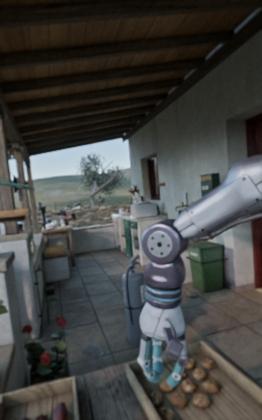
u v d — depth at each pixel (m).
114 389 0.800
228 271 3.588
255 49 2.713
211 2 2.213
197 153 3.974
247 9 2.579
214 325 2.705
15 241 2.674
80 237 6.968
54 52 2.447
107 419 0.694
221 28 2.826
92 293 3.966
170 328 0.427
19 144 4.348
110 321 3.019
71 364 2.305
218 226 0.393
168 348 0.370
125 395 0.771
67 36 2.315
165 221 0.430
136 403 0.738
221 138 3.395
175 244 0.405
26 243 2.707
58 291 4.207
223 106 3.285
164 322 0.430
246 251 3.491
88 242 7.033
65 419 0.673
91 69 3.042
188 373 0.824
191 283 3.971
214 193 0.387
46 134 5.187
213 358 0.859
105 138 7.227
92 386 0.822
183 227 0.406
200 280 3.595
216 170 3.576
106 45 2.569
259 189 0.351
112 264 5.548
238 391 0.733
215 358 0.848
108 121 5.495
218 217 0.385
